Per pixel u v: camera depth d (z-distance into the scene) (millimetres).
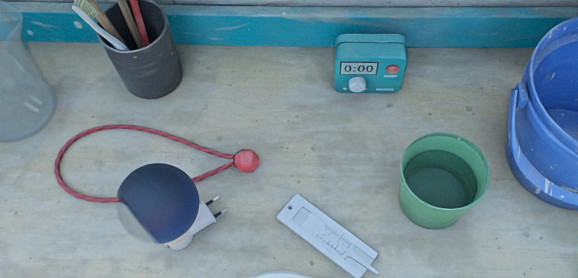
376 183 666
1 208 663
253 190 665
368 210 650
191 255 629
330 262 621
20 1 741
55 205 663
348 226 641
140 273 621
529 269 613
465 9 711
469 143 600
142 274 621
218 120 713
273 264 622
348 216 647
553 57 616
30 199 667
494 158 678
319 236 630
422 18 710
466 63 746
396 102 719
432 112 711
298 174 674
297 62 754
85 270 625
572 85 668
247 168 659
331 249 622
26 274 624
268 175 674
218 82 741
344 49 668
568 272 611
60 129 712
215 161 685
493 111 709
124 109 724
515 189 658
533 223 638
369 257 621
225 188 668
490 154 681
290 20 720
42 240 643
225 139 700
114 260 629
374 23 720
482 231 635
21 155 696
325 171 675
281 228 642
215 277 617
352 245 624
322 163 680
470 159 611
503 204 649
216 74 748
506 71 738
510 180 664
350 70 682
